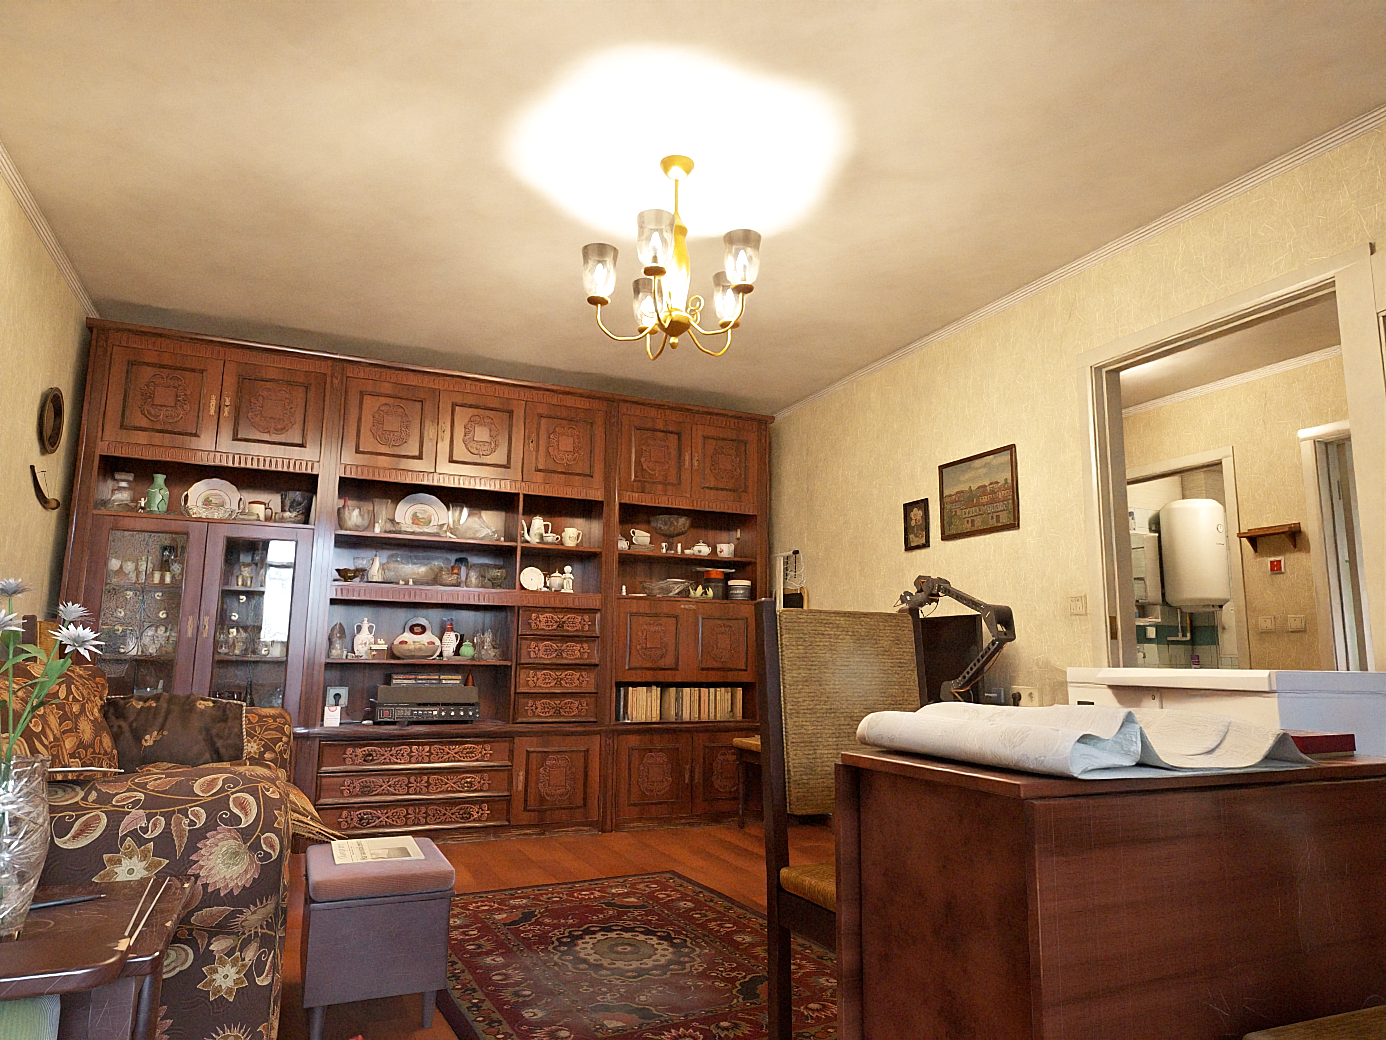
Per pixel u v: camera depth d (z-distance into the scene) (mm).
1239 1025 1046
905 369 4469
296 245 3438
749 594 5151
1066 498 3459
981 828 1071
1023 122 2595
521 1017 2151
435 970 2107
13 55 2368
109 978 803
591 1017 2157
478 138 2714
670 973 2470
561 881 3516
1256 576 4640
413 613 4674
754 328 4221
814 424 5239
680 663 4882
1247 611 4670
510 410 4670
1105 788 1033
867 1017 1246
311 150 2792
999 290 3755
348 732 4055
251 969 1413
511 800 4345
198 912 1347
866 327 4188
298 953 2617
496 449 4611
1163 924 1017
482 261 3553
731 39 2268
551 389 4768
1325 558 4330
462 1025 2099
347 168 2892
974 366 4001
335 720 4139
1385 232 2486
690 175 2903
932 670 3761
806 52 2312
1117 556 3285
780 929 1757
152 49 2337
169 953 1367
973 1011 1060
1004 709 1236
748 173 2887
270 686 4350
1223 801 1086
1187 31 2216
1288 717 1654
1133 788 1052
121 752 2881
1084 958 963
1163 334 3101
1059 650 3434
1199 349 4413
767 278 3671
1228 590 6573
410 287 3812
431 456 4473
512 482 4628
